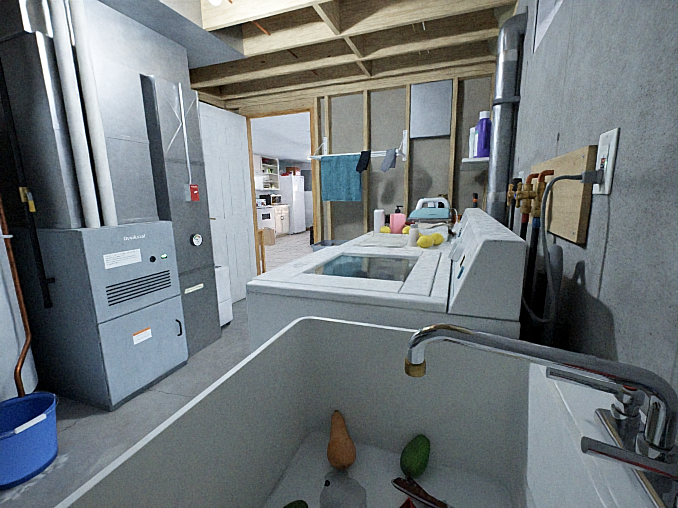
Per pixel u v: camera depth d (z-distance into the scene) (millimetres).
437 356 664
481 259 646
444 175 2894
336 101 3117
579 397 452
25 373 1522
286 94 3193
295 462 711
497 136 1547
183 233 2168
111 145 1710
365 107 2943
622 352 489
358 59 2429
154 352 1916
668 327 389
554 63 944
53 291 1677
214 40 2089
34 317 1793
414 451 662
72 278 1596
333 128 3178
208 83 2938
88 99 1544
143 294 1825
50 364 1827
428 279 881
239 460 544
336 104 3122
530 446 534
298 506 561
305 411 779
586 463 342
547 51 1031
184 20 1847
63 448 1461
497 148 1554
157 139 1986
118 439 1511
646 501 289
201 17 1929
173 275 2018
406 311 725
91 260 1557
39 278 1598
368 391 733
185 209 2174
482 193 2811
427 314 708
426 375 679
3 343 1415
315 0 1682
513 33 1445
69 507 305
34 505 1191
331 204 3281
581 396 454
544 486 451
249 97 3346
